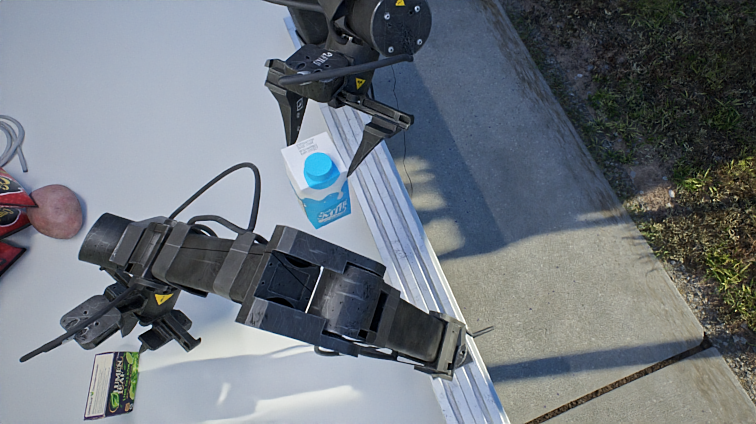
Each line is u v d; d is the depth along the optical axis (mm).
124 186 934
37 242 901
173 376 820
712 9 1922
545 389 1477
